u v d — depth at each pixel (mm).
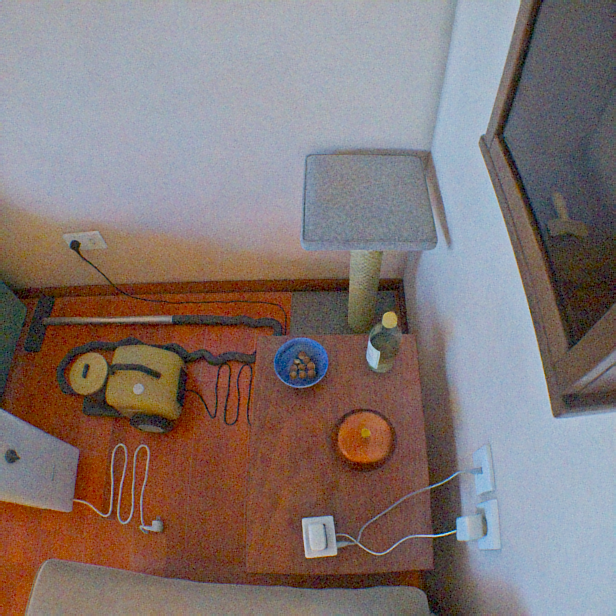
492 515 642
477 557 722
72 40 749
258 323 1601
